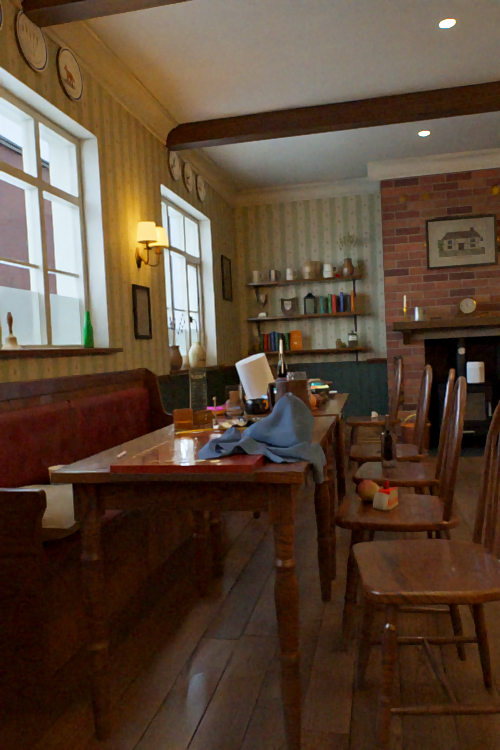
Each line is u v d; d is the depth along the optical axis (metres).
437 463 2.580
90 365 3.212
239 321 6.600
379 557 1.665
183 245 5.219
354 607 2.050
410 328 5.556
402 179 5.686
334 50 3.462
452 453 1.965
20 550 1.762
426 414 3.146
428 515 2.044
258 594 2.563
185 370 4.542
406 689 1.810
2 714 1.781
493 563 1.580
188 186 5.003
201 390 2.503
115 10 2.693
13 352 2.423
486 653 1.776
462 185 5.574
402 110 4.113
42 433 2.535
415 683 1.839
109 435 3.153
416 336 5.731
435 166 5.590
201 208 5.376
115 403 3.235
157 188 4.304
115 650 2.136
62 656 1.919
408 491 4.209
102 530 2.167
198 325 5.611
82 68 3.240
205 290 5.675
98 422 3.038
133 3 2.646
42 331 3.013
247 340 6.592
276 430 1.647
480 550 1.682
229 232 6.370
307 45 3.390
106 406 3.132
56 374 2.872
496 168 5.510
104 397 3.124
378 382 6.317
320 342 6.424
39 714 1.772
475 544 1.733
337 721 1.671
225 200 6.228
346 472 4.935
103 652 1.625
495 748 1.531
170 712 1.750
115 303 3.546
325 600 2.447
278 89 3.948
